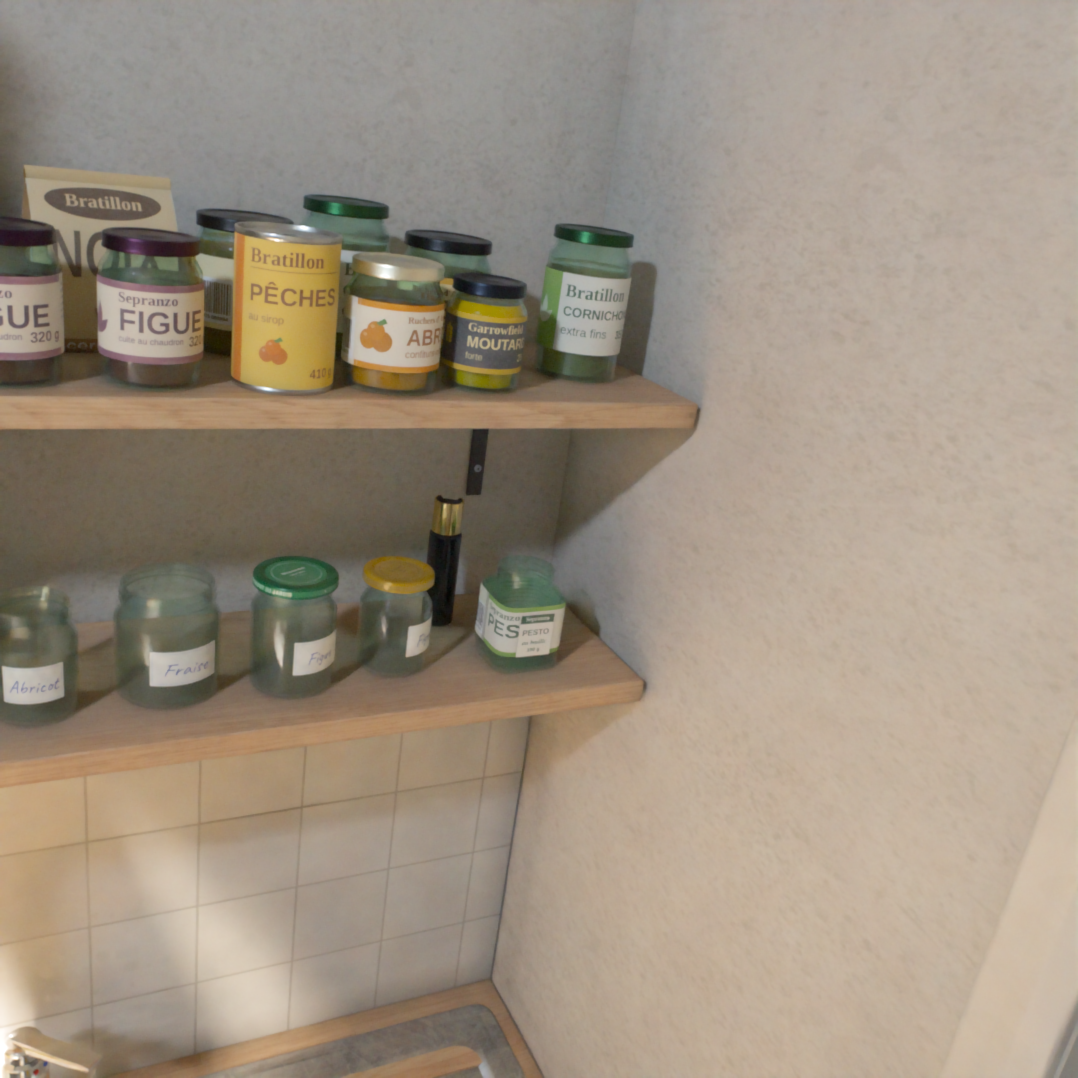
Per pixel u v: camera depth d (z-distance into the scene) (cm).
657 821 98.6
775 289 80.0
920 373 67.7
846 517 74.3
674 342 92.5
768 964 84.6
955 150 64.4
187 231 86.6
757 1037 86.4
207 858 110.3
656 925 99.7
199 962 115.1
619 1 94.6
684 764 94.1
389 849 120.5
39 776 75.8
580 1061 115.1
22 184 80.3
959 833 66.6
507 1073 122.8
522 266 100.6
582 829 112.2
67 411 67.0
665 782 97.1
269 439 96.5
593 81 96.5
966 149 63.7
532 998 125.6
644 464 97.8
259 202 88.1
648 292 95.9
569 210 100.4
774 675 82.3
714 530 88.5
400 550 107.0
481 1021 129.4
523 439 108.1
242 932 116.1
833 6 73.1
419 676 93.3
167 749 79.4
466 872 127.1
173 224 77.6
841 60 72.7
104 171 82.3
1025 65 59.8
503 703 91.8
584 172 99.6
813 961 79.7
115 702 83.2
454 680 93.5
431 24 88.5
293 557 88.8
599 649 102.9
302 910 118.5
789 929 82.1
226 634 95.9
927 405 67.3
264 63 84.2
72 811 101.5
